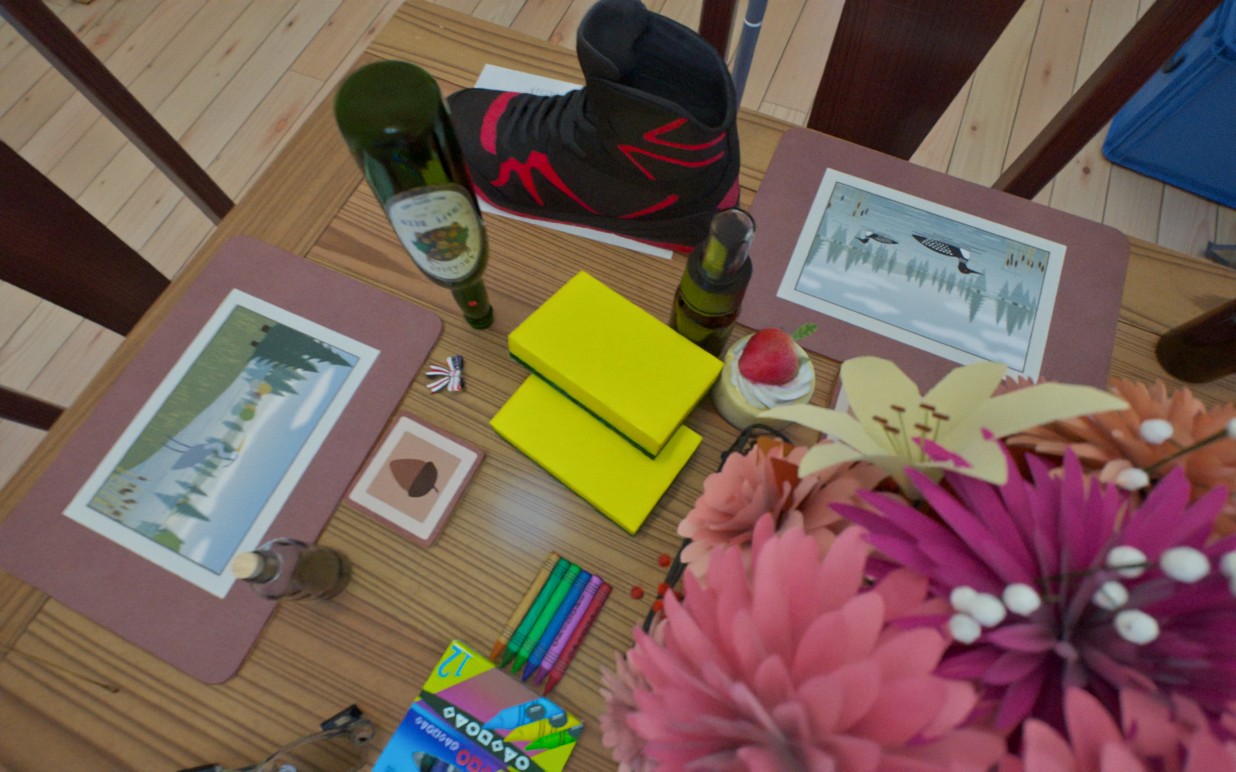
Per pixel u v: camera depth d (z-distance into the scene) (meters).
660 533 0.416
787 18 1.651
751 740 0.162
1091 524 0.147
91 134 1.544
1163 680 0.129
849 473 0.243
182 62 1.629
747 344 0.403
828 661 0.150
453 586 0.405
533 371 0.416
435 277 0.367
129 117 0.649
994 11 0.484
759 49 1.612
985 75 1.567
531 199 0.485
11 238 0.595
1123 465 0.172
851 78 0.564
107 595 0.402
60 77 1.617
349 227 0.510
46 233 0.621
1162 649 0.124
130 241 1.426
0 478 1.225
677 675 0.157
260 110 1.564
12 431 1.261
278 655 0.392
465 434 0.443
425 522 0.412
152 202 1.465
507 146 0.454
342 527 0.421
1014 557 0.159
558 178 0.458
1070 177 1.448
